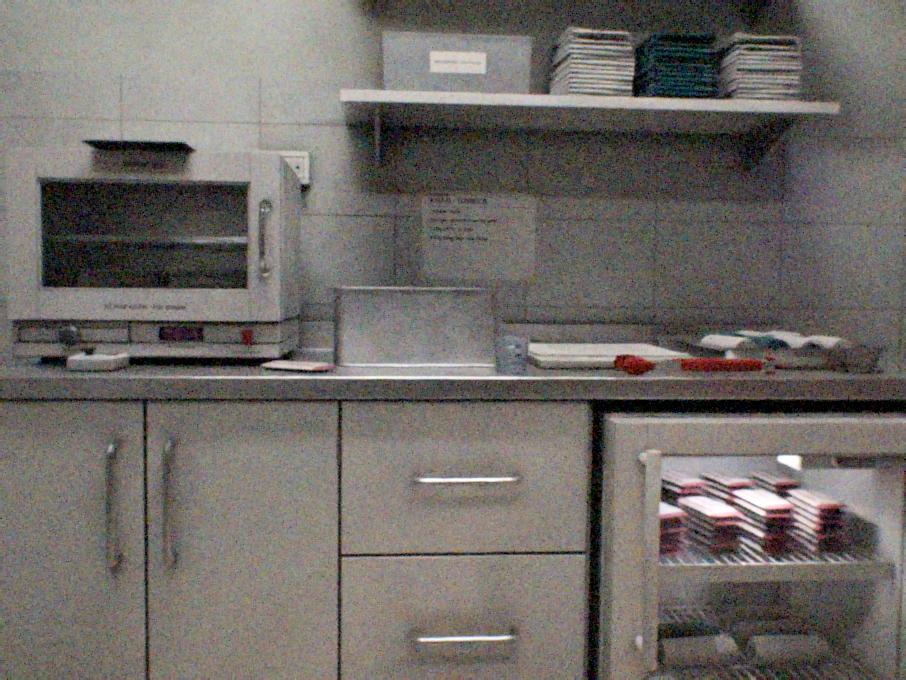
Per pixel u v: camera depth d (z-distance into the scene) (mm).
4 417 1304
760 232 1988
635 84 1851
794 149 1983
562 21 1928
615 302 1972
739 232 1984
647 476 1267
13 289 1444
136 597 1334
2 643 1323
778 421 1342
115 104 1867
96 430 1316
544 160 1942
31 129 1857
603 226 1960
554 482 1373
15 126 1854
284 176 1514
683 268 1979
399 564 1362
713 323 1992
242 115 1888
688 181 1969
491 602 1376
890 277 2017
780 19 1964
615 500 1321
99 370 1366
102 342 1474
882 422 1347
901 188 2007
